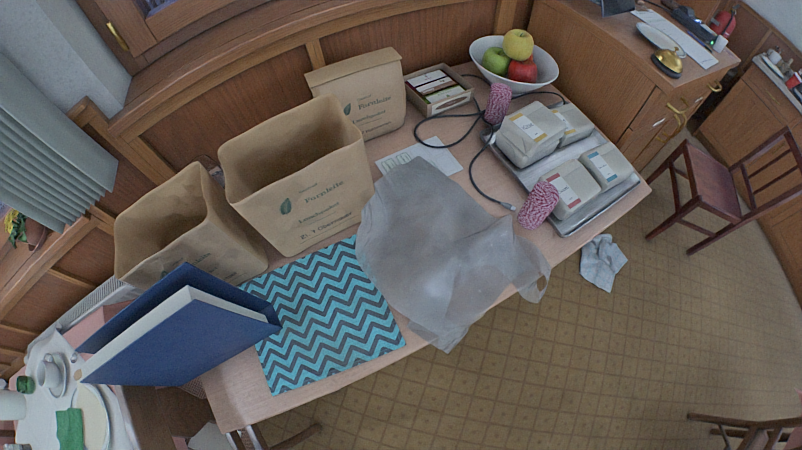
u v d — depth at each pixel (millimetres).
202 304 289
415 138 639
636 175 557
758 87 879
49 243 452
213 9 433
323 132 488
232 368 470
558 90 751
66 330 607
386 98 550
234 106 564
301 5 466
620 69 518
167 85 403
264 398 449
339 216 511
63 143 295
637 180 559
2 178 221
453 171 598
